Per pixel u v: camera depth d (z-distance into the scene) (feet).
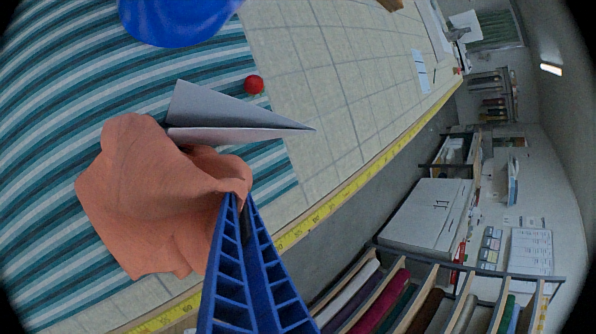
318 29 1.462
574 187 3.183
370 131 1.802
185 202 0.418
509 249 4.258
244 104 0.530
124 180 0.499
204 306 0.206
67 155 0.592
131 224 0.755
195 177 0.379
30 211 0.428
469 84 13.528
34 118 0.451
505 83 10.577
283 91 1.279
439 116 11.857
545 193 4.761
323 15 1.500
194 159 0.619
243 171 0.466
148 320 0.764
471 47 11.906
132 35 0.738
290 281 0.276
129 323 0.695
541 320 1.127
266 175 1.210
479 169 8.116
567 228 2.654
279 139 1.260
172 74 0.896
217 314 0.223
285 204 1.287
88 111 0.654
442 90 3.433
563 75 3.302
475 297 3.301
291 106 1.314
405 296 4.793
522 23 7.083
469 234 5.793
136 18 0.595
